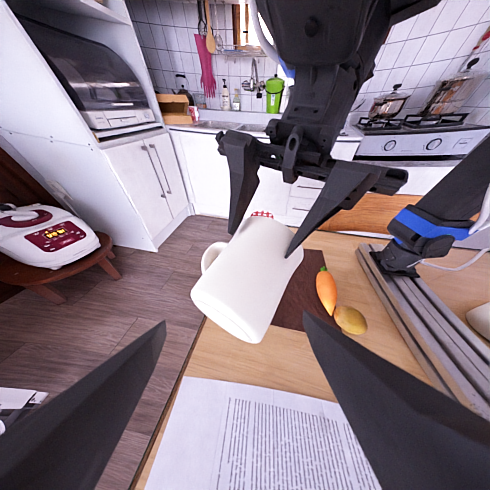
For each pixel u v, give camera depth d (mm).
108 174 1032
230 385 277
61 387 865
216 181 1585
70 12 1105
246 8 1355
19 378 902
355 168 114
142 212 1226
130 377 73
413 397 54
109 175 1035
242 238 156
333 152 1237
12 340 1018
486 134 1088
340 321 325
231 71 1544
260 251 142
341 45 99
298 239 136
